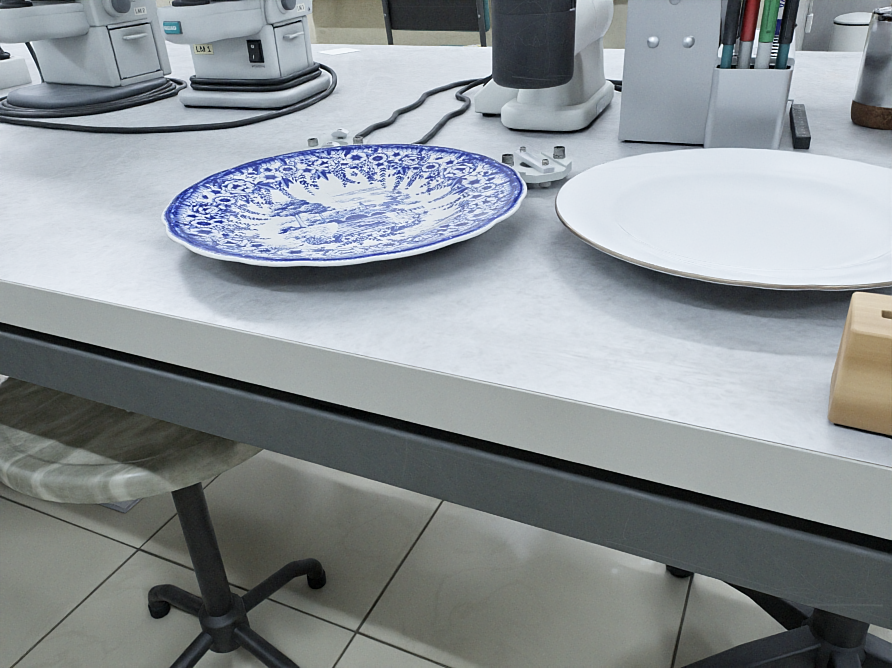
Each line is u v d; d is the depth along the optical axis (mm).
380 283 468
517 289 450
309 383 416
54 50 1034
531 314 421
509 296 443
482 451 393
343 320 426
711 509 347
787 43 616
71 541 1347
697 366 365
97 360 504
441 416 384
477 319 419
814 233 487
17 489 724
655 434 333
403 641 1123
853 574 327
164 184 678
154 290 475
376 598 1198
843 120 755
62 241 561
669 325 402
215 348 437
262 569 1264
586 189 533
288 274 487
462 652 1102
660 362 370
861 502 305
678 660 1074
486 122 826
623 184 552
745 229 498
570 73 702
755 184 560
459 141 760
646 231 503
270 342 414
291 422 446
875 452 302
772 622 1123
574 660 1081
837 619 906
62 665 1119
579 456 357
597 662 1076
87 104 978
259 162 632
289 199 597
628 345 386
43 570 1289
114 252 536
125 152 786
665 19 658
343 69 1180
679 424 325
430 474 414
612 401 342
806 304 415
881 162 630
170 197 643
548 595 1186
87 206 632
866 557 321
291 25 959
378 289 460
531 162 618
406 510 1374
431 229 499
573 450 357
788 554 337
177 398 484
